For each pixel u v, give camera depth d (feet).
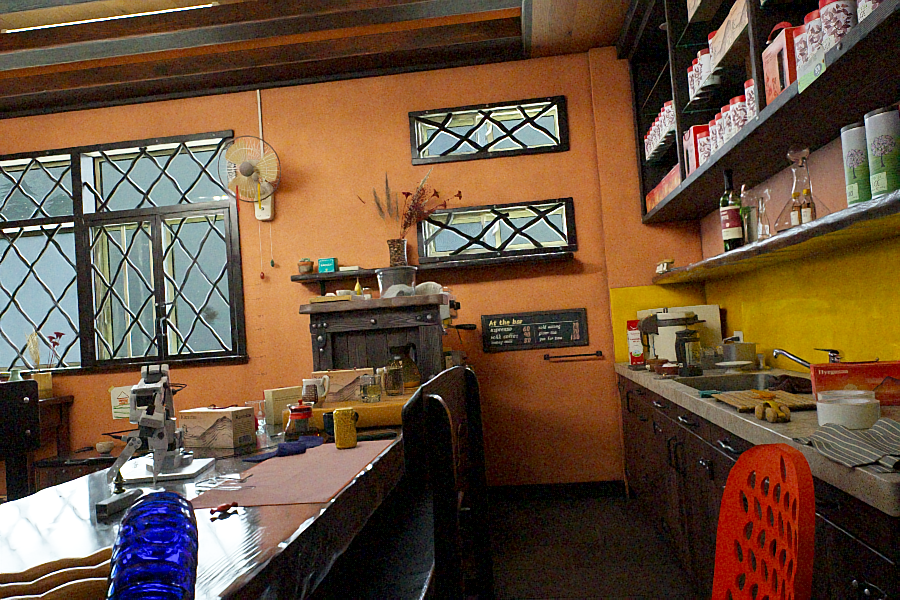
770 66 6.049
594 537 10.310
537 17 11.311
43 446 13.870
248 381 13.441
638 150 12.380
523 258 12.273
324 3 10.803
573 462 12.702
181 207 13.646
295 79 13.421
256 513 3.611
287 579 3.030
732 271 9.722
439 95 13.208
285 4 10.873
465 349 12.992
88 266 13.806
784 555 4.679
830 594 3.983
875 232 5.534
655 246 12.507
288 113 13.530
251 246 13.524
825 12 4.972
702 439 6.724
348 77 13.305
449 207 13.115
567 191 12.878
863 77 5.132
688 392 7.063
